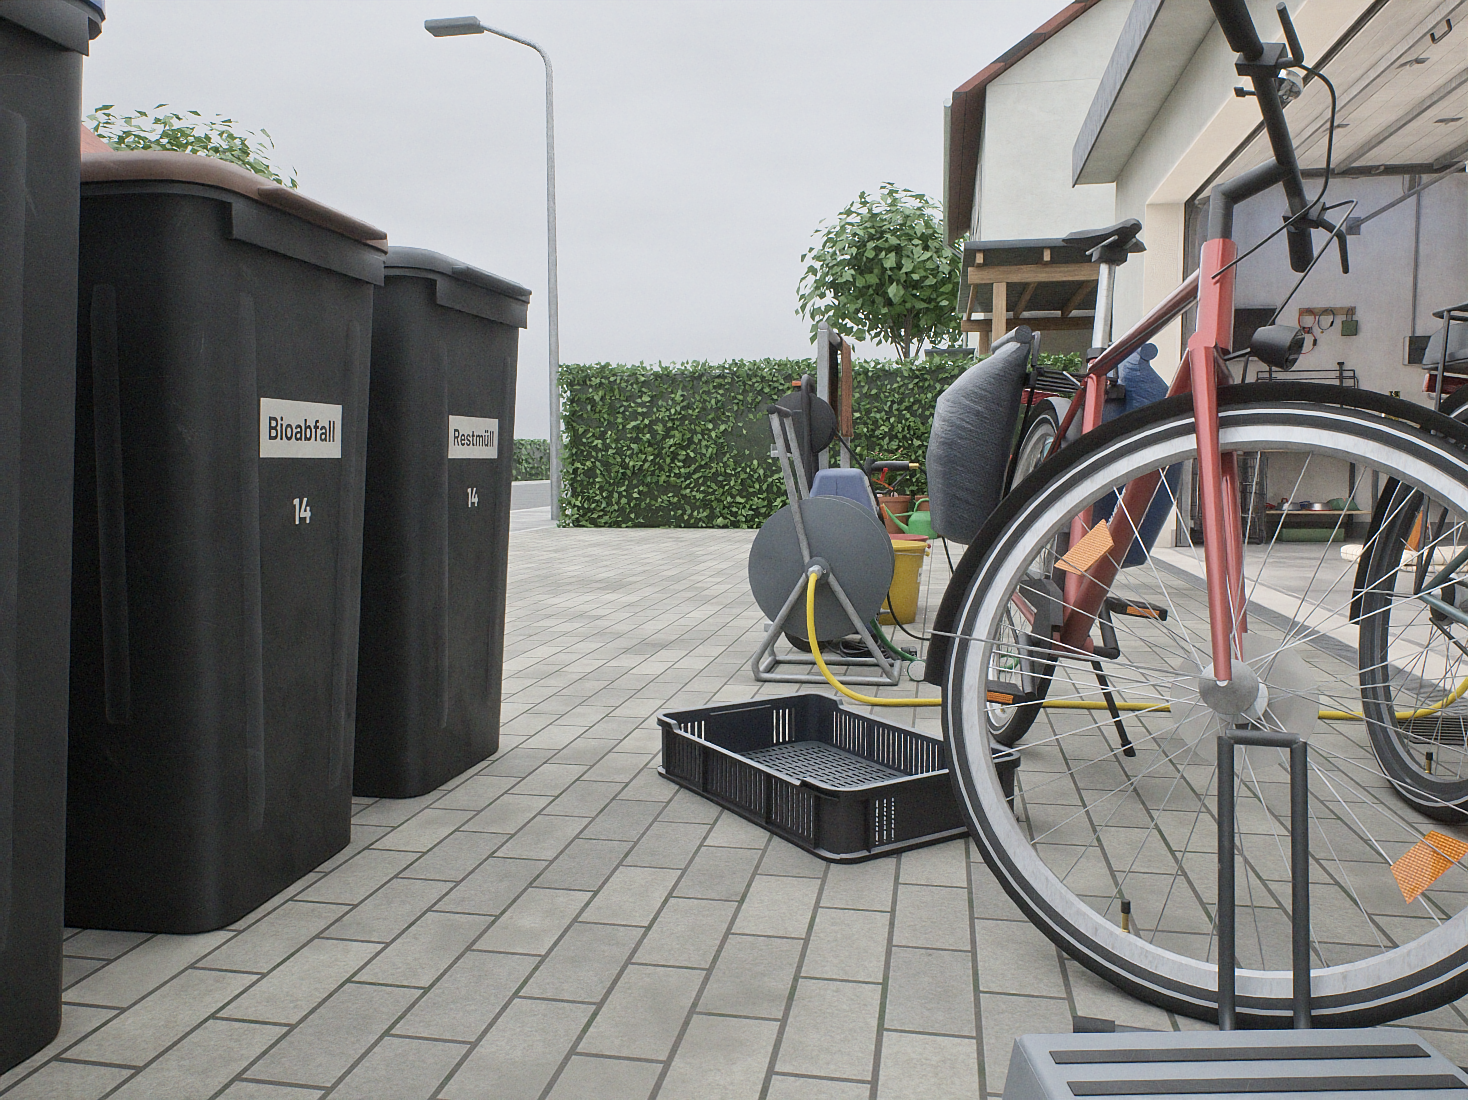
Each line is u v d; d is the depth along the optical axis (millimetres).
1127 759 2154
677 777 2008
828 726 2225
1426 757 1830
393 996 1210
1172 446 1349
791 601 2889
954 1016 1162
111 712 1341
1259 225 8104
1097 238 1976
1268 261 8111
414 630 1888
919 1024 1146
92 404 1294
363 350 1639
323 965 1286
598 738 2335
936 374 9195
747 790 1815
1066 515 1402
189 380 1282
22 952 1071
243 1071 1063
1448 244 7886
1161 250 7213
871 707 2617
